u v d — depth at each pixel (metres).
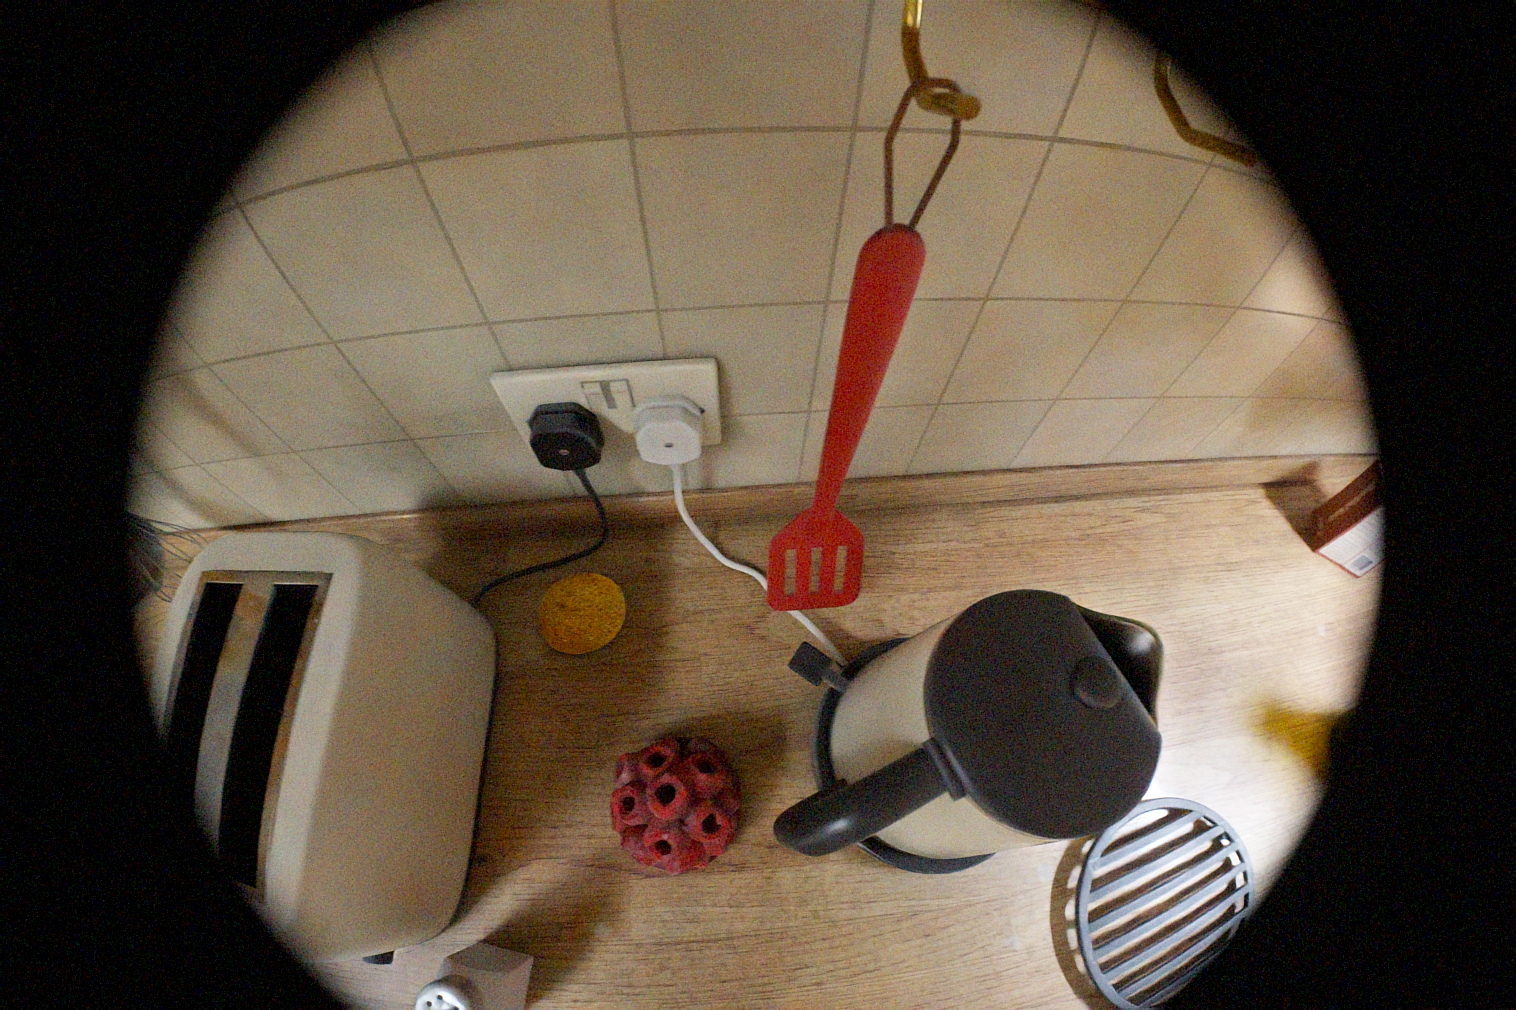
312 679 0.270
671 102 0.215
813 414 0.412
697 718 0.449
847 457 0.313
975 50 0.201
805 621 0.472
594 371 0.342
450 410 0.370
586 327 0.320
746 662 0.471
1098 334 0.358
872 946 0.373
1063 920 0.378
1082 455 0.498
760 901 0.387
